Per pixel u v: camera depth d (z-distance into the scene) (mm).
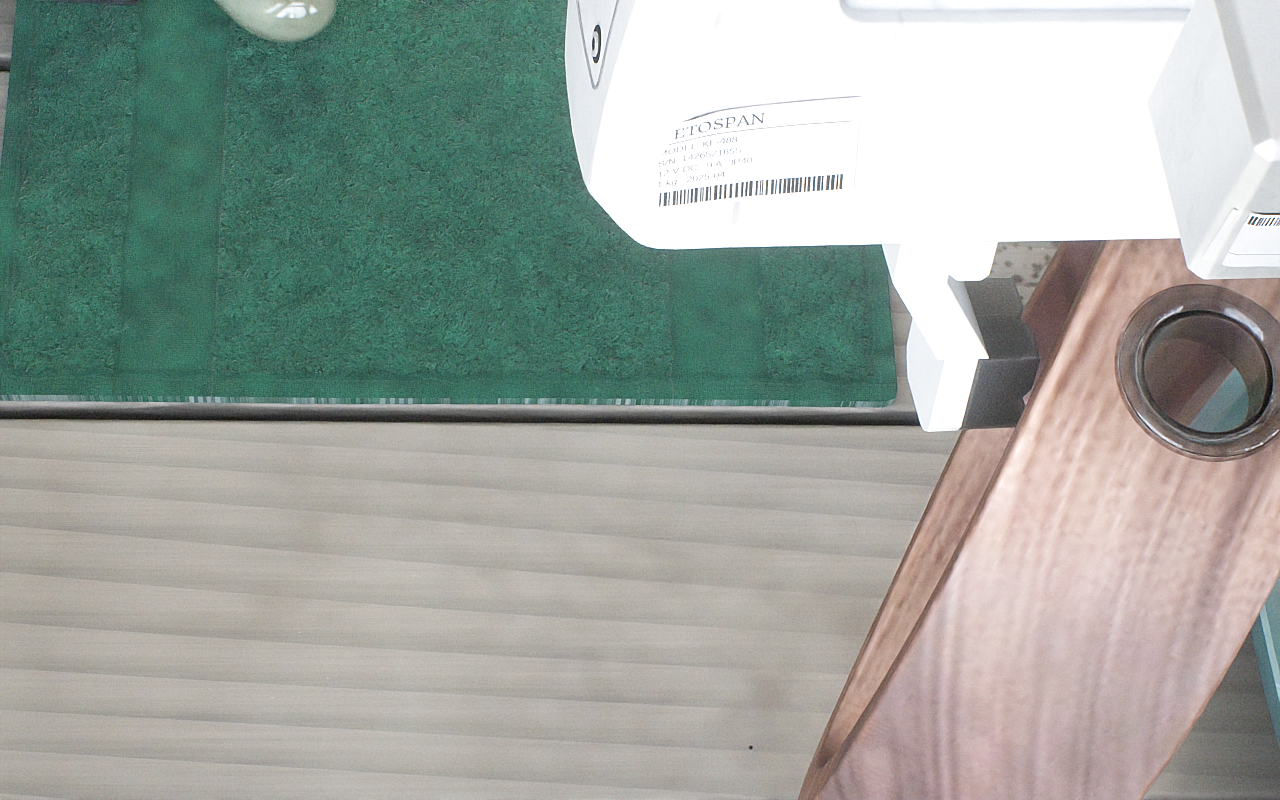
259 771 686
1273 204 256
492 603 712
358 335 741
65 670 694
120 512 716
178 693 694
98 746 685
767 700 706
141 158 763
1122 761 375
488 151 772
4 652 695
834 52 312
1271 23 256
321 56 784
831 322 755
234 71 779
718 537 726
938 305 357
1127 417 360
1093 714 372
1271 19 256
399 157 769
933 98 319
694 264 760
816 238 335
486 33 792
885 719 388
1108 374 362
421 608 710
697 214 328
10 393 725
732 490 733
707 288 757
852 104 318
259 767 686
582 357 743
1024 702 375
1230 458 360
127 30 783
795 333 752
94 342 734
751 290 758
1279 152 249
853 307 758
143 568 709
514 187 767
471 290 751
